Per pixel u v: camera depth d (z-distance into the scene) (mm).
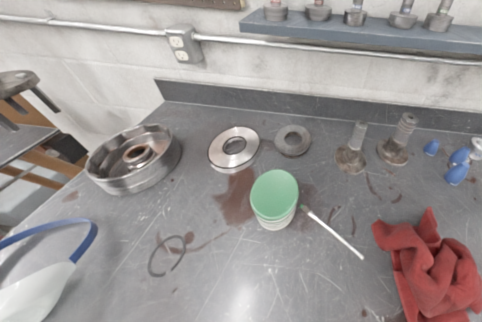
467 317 281
